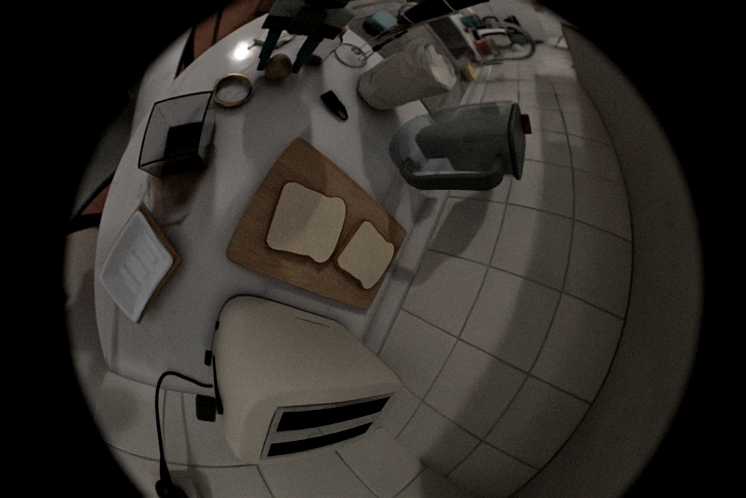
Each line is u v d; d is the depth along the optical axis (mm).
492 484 172
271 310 222
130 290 76
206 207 155
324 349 207
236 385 104
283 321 213
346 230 303
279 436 120
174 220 124
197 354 185
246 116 135
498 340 280
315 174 231
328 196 246
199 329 185
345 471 208
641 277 90
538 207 273
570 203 224
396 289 431
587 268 194
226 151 143
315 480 167
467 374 297
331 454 237
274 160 196
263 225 208
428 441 292
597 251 181
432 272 402
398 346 407
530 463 152
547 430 165
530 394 213
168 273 118
